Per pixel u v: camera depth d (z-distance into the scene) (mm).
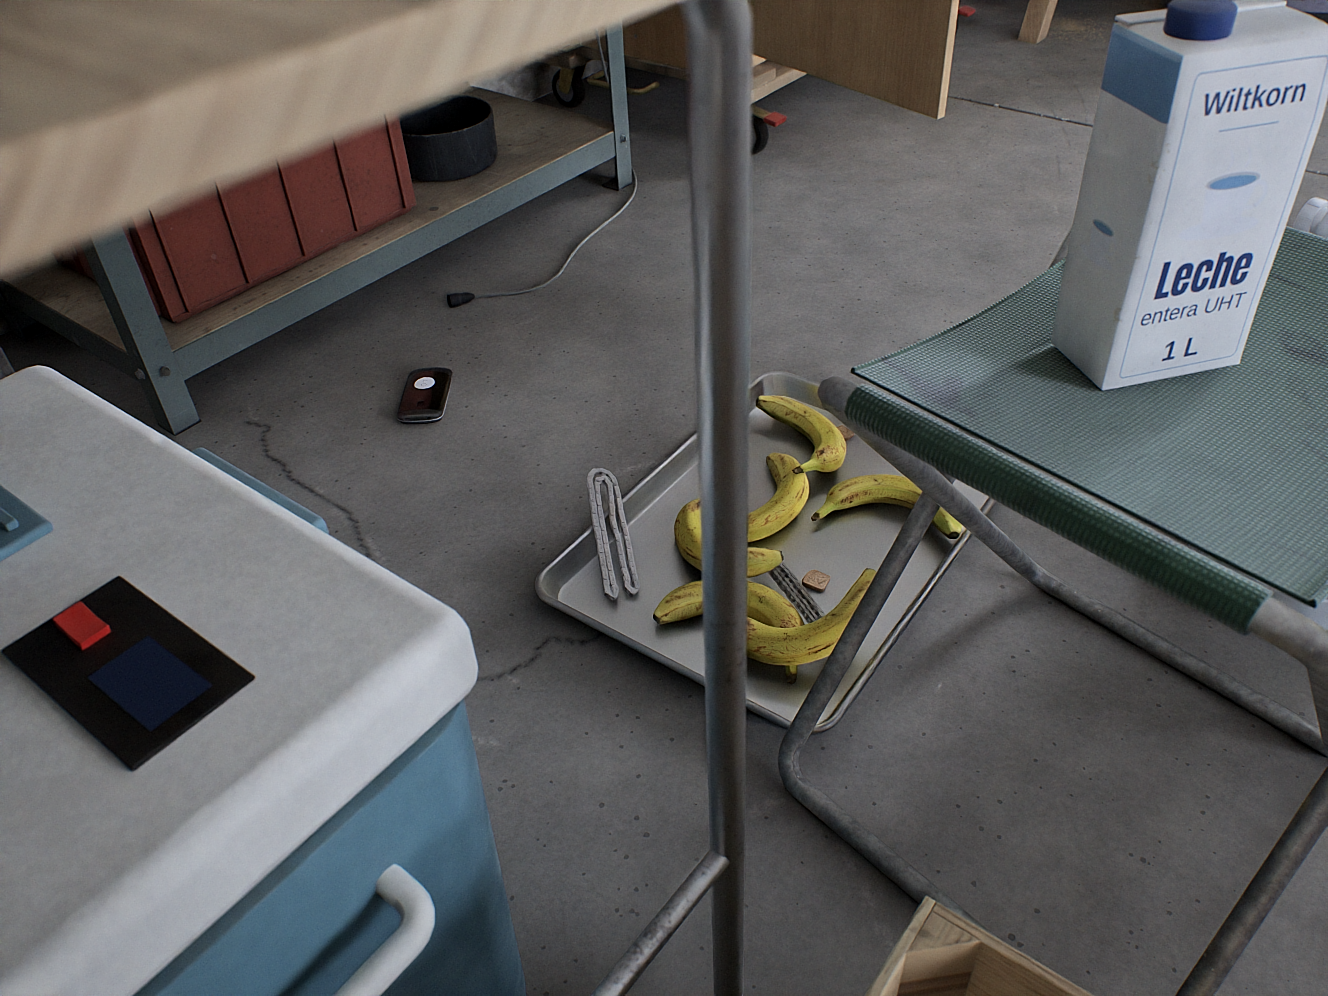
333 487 1174
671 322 1419
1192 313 567
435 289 1513
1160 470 527
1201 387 594
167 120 112
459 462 1200
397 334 1421
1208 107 491
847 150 1843
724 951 567
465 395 1303
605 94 2103
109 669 463
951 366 607
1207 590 453
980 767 862
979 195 1685
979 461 524
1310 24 495
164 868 395
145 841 400
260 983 460
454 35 138
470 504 1142
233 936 433
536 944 760
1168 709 899
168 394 1231
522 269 1550
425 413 1253
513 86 2035
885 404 560
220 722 442
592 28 157
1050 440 543
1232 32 490
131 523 544
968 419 554
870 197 1694
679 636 983
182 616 491
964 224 1609
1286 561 468
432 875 542
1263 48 481
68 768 427
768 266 1529
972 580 1026
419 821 513
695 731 900
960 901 774
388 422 1265
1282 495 514
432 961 577
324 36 125
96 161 108
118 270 1129
